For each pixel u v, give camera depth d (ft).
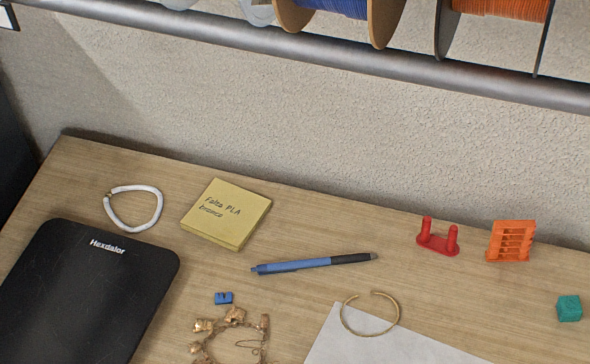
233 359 3.179
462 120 3.189
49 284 3.320
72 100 3.786
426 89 3.125
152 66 3.466
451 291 3.310
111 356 3.138
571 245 3.537
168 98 3.585
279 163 3.691
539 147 3.179
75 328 3.208
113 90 3.652
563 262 3.368
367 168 3.547
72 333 3.197
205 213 3.522
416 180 3.514
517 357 3.148
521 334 3.199
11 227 3.550
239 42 2.243
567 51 2.827
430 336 3.205
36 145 4.128
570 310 3.175
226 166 3.817
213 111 3.563
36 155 4.192
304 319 3.262
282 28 2.232
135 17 2.294
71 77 3.669
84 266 3.360
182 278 3.383
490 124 3.163
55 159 3.745
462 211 3.575
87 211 3.582
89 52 3.516
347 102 3.292
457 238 3.446
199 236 3.492
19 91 3.849
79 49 3.520
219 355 3.190
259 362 3.168
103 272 3.341
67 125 3.935
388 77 2.183
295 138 3.538
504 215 3.518
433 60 2.145
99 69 3.577
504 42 2.871
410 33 2.955
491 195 3.450
